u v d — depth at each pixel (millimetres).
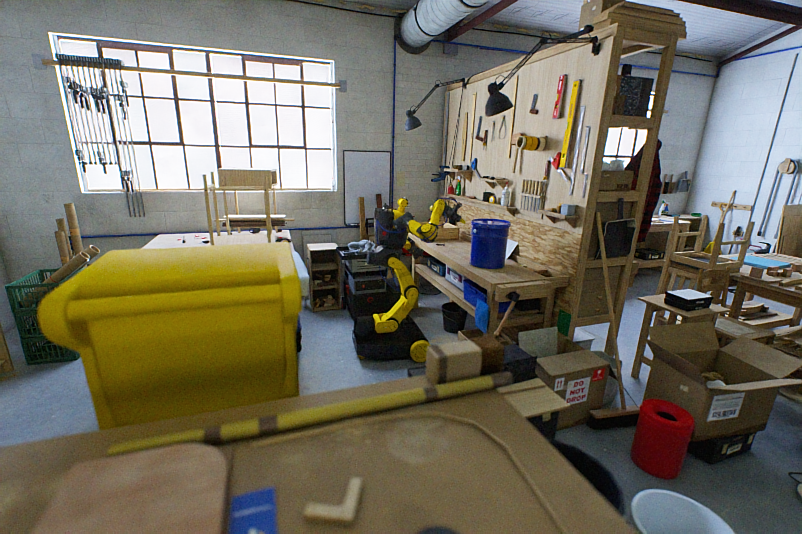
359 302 4042
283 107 4295
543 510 968
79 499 913
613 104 2662
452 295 3529
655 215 6325
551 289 3023
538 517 949
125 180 3885
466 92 4197
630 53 2855
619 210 2781
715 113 6096
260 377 1659
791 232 5036
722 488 2140
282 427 1204
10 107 3494
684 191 6432
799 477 2228
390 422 1274
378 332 3403
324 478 1048
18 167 3628
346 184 4646
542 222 3167
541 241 3195
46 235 3842
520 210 3416
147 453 1056
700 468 2277
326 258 4569
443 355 1428
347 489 1015
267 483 1028
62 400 2755
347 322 4144
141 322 1437
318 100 4390
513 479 1059
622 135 5895
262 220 3990
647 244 6481
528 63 3228
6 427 2477
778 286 3115
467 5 3165
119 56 3717
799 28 5035
